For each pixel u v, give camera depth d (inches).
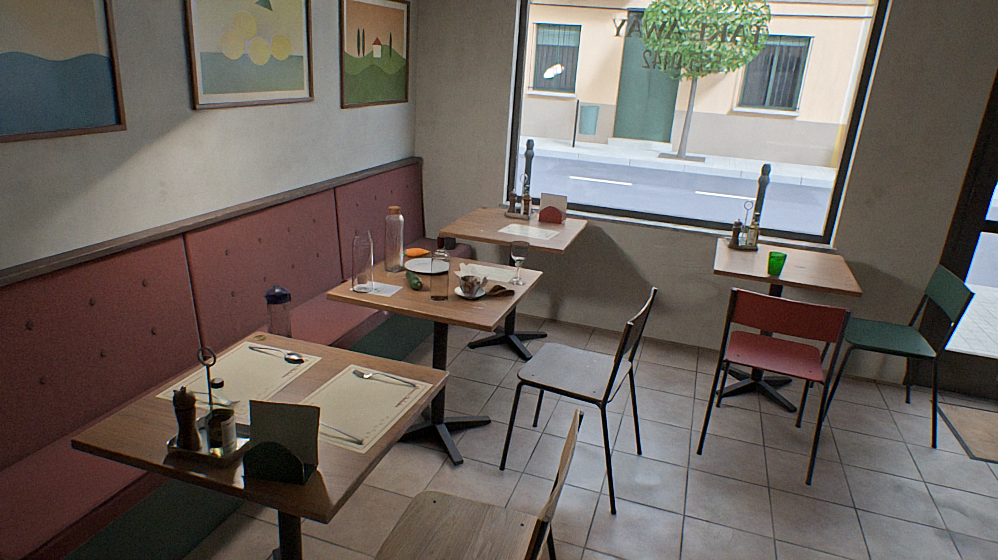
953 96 129.04
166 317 93.21
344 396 70.30
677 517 99.27
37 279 74.75
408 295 100.54
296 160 122.61
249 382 71.92
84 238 82.63
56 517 66.26
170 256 93.01
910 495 108.25
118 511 70.95
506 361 146.39
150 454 58.53
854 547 95.36
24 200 74.50
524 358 148.40
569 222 152.54
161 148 91.93
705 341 160.15
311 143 126.33
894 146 134.86
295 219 120.35
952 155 131.96
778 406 134.43
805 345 120.77
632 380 111.01
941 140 131.84
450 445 110.84
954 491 110.07
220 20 98.38
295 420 56.85
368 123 145.94
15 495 68.97
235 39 102.03
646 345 159.58
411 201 166.26
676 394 136.70
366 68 140.94
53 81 75.29
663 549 92.49
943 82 128.91
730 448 118.34
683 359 153.28
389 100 153.25
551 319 171.69
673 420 126.47
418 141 170.07
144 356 90.06
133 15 84.14
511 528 68.93
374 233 149.21
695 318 159.31
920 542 97.29
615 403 131.39
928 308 141.14
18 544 62.50
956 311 116.69
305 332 112.45
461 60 159.99
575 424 64.07
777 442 121.25
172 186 94.97
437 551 65.08
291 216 119.13
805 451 118.94
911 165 134.84
